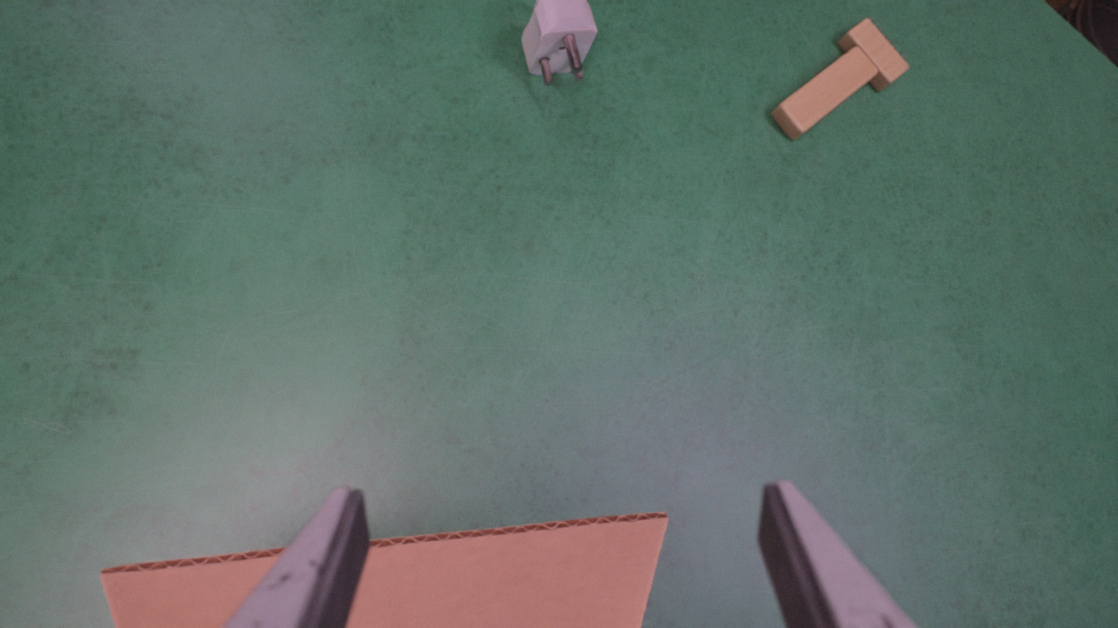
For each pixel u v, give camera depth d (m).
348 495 0.121
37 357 0.481
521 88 0.613
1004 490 0.630
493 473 0.532
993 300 0.676
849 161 0.676
